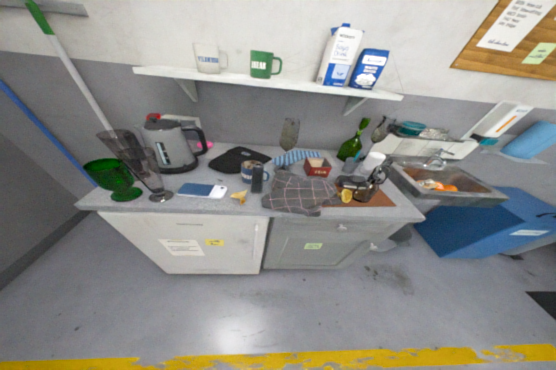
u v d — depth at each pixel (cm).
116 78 75.7
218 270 108.2
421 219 64.1
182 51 69.1
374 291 118.5
